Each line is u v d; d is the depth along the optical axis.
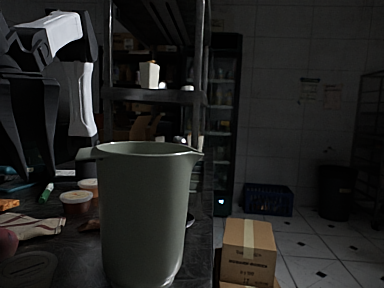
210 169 1.059
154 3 1.007
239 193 3.394
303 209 3.236
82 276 0.358
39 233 0.450
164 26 1.248
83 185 0.700
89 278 0.354
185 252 0.429
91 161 0.775
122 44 2.914
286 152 3.285
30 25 0.480
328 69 3.130
